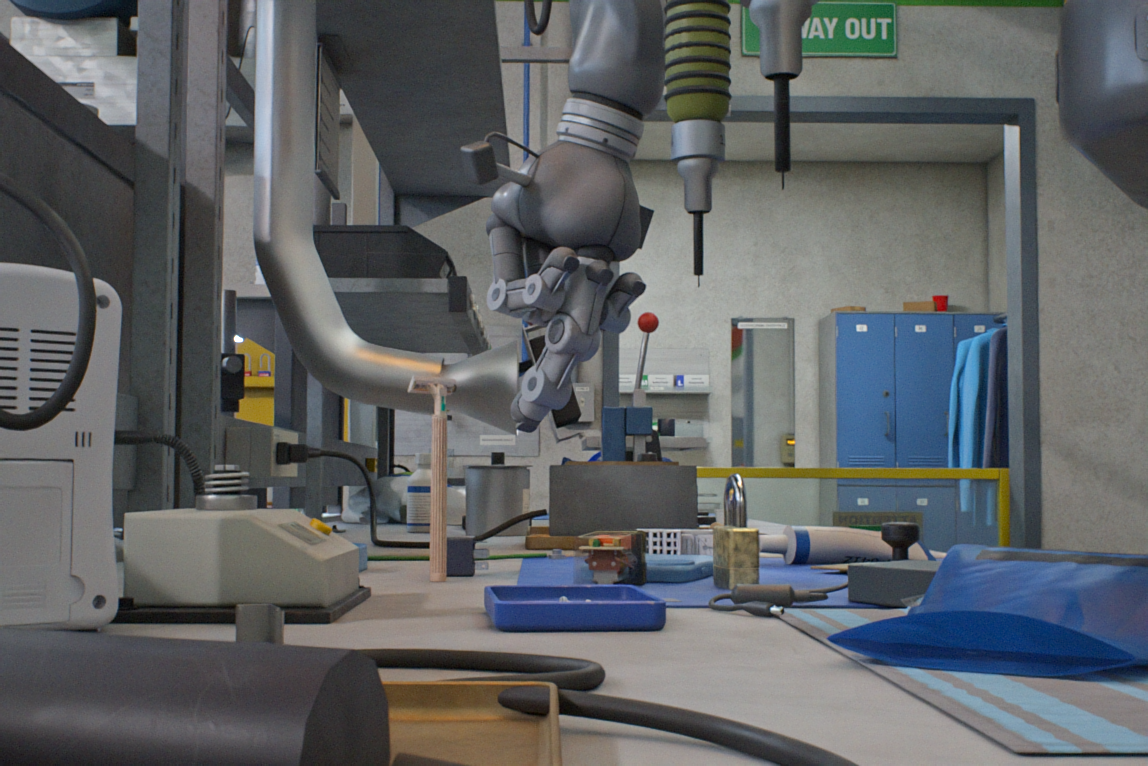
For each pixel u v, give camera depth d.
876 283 7.788
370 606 0.794
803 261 7.788
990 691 0.465
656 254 7.775
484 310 4.575
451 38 2.067
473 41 2.080
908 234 7.807
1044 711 0.425
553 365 1.008
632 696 0.463
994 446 5.952
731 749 0.372
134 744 0.215
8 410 0.624
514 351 1.510
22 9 4.373
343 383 1.534
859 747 0.375
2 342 0.623
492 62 2.184
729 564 0.897
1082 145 0.734
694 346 7.749
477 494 1.835
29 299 0.632
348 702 0.226
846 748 0.374
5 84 1.195
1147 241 4.629
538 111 4.616
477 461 4.546
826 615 0.732
